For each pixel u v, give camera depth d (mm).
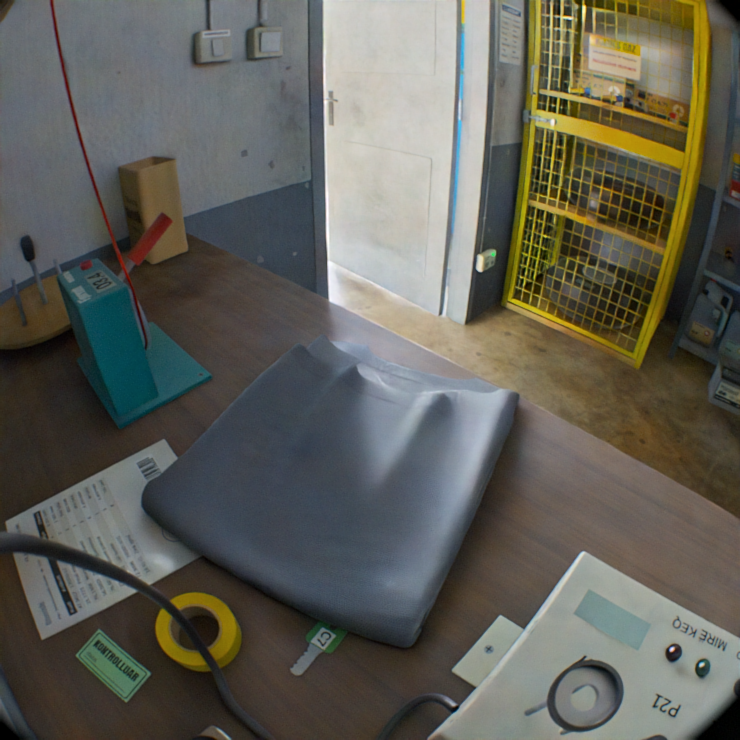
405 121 1936
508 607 305
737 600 259
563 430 462
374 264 2548
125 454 432
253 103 966
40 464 408
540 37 1552
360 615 291
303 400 488
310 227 1289
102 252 869
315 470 415
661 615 228
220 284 733
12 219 675
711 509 352
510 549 350
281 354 575
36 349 588
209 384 526
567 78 2073
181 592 314
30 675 219
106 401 489
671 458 1505
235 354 575
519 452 439
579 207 1880
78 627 270
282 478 406
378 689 256
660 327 2307
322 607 298
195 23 747
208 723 224
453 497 378
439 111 1769
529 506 385
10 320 601
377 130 2092
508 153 1917
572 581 265
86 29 585
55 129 659
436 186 1980
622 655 211
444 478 404
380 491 391
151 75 750
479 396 499
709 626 208
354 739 223
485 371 1978
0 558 304
